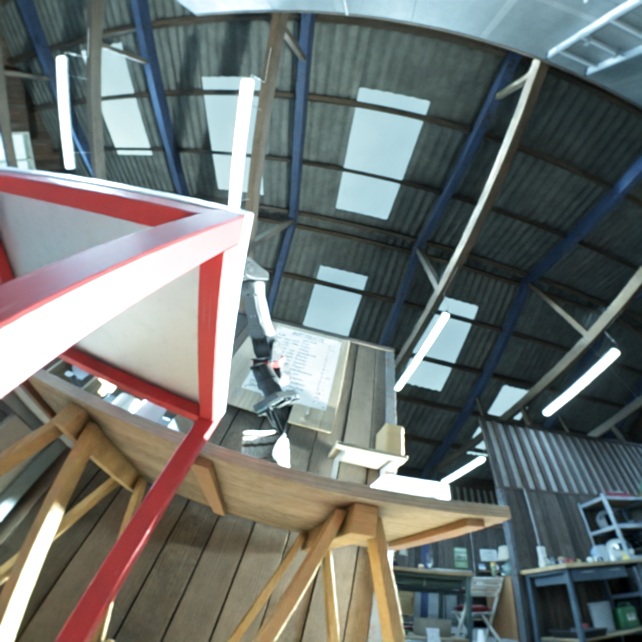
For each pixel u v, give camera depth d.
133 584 0.502
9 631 0.149
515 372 5.539
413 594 3.575
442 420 6.089
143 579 0.521
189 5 1.447
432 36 2.144
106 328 0.343
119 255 0.104
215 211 0.193
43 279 0.077
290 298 5.913
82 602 0.148
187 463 0.313
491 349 5.531
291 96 3.234
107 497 0.698
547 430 3.499
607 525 1.898
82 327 0.089
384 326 5.790
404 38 2.289
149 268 0.117
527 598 1.500
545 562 1.584
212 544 0.658
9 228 0.272
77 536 0.565
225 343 0.294
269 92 2.197
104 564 0.186
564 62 1.232
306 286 5.836
